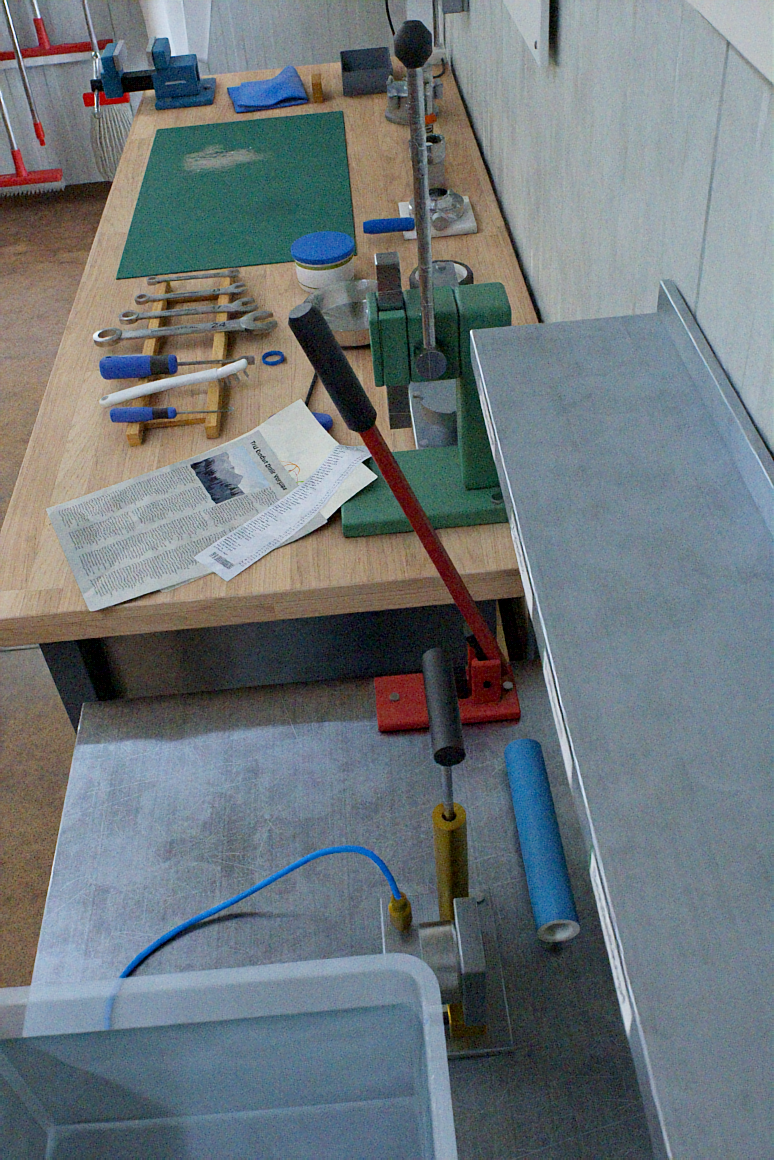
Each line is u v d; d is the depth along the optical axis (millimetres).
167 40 2335
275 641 1350
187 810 1077
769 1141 422
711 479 735
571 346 876
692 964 480
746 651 617
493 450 810
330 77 2416
